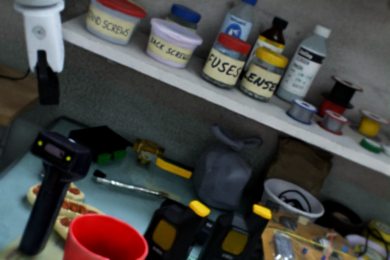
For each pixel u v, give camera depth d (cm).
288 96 116.2
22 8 85.6
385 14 118.5
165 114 128.2
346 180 130.6
